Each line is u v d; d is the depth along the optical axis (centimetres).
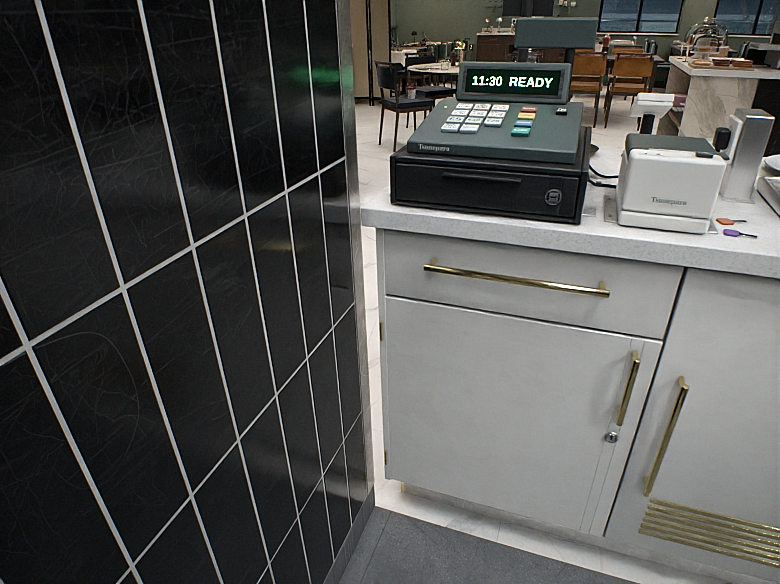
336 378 101.5
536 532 134.0
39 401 41.2
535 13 146.1
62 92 39.0
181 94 50.9
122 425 50.3
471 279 100.2
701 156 79.0
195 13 50.8
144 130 47.2
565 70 102.6
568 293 94.3
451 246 98.4
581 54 599.4
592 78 662.1
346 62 83.8
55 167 39.5
